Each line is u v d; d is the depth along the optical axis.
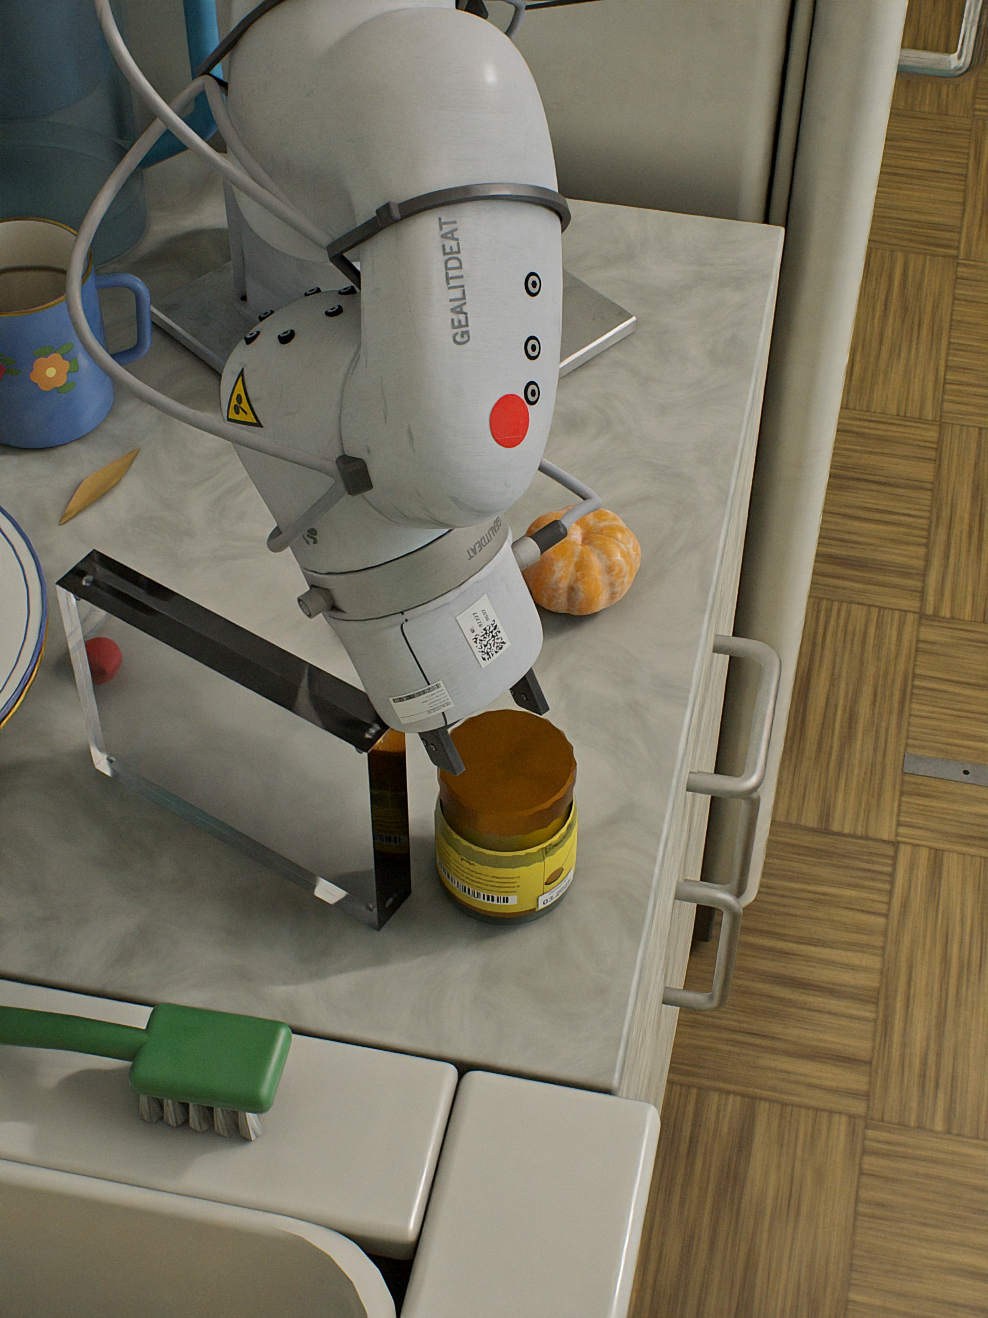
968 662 2.186
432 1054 0.909
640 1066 1.116
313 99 0.712
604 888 0.965
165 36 1.316
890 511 2.330
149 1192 0.865
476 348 0.702
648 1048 1.194
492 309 0.704
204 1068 0.857
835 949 1.955
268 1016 0.920
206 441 1.158
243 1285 0.887
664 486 1.136
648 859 0.975
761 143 1.289
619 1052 0.909
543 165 0.717
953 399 2.450
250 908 0.957
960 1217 1.780
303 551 0.773
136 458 1.149
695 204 1.326
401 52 0.696
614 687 1.043
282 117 0.723
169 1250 0.880
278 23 0.725
